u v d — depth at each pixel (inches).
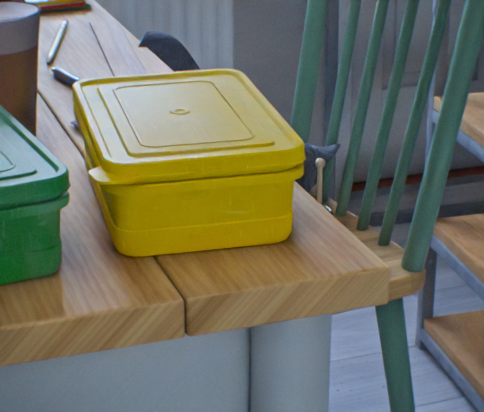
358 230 64.74
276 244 34.22
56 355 30.56
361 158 118.74
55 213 31.86
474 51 56.38
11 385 32.50
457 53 56.58
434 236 85.46
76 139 42.21
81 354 32.85
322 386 34.92
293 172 33.27
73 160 40.34
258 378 34.19
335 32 102.89
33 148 33.45
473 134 77.29
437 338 86.76
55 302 31.03
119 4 98.45
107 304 30.93
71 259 33.37
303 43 68.71
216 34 101.99
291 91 110.51
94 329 30.66
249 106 36.70
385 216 62.53
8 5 39.99
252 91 37.78
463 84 56.85
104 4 98.16
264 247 34.04
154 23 100.07
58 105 45.67
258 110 36.35
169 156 32.84
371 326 93.28
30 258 31.86
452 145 57.99
